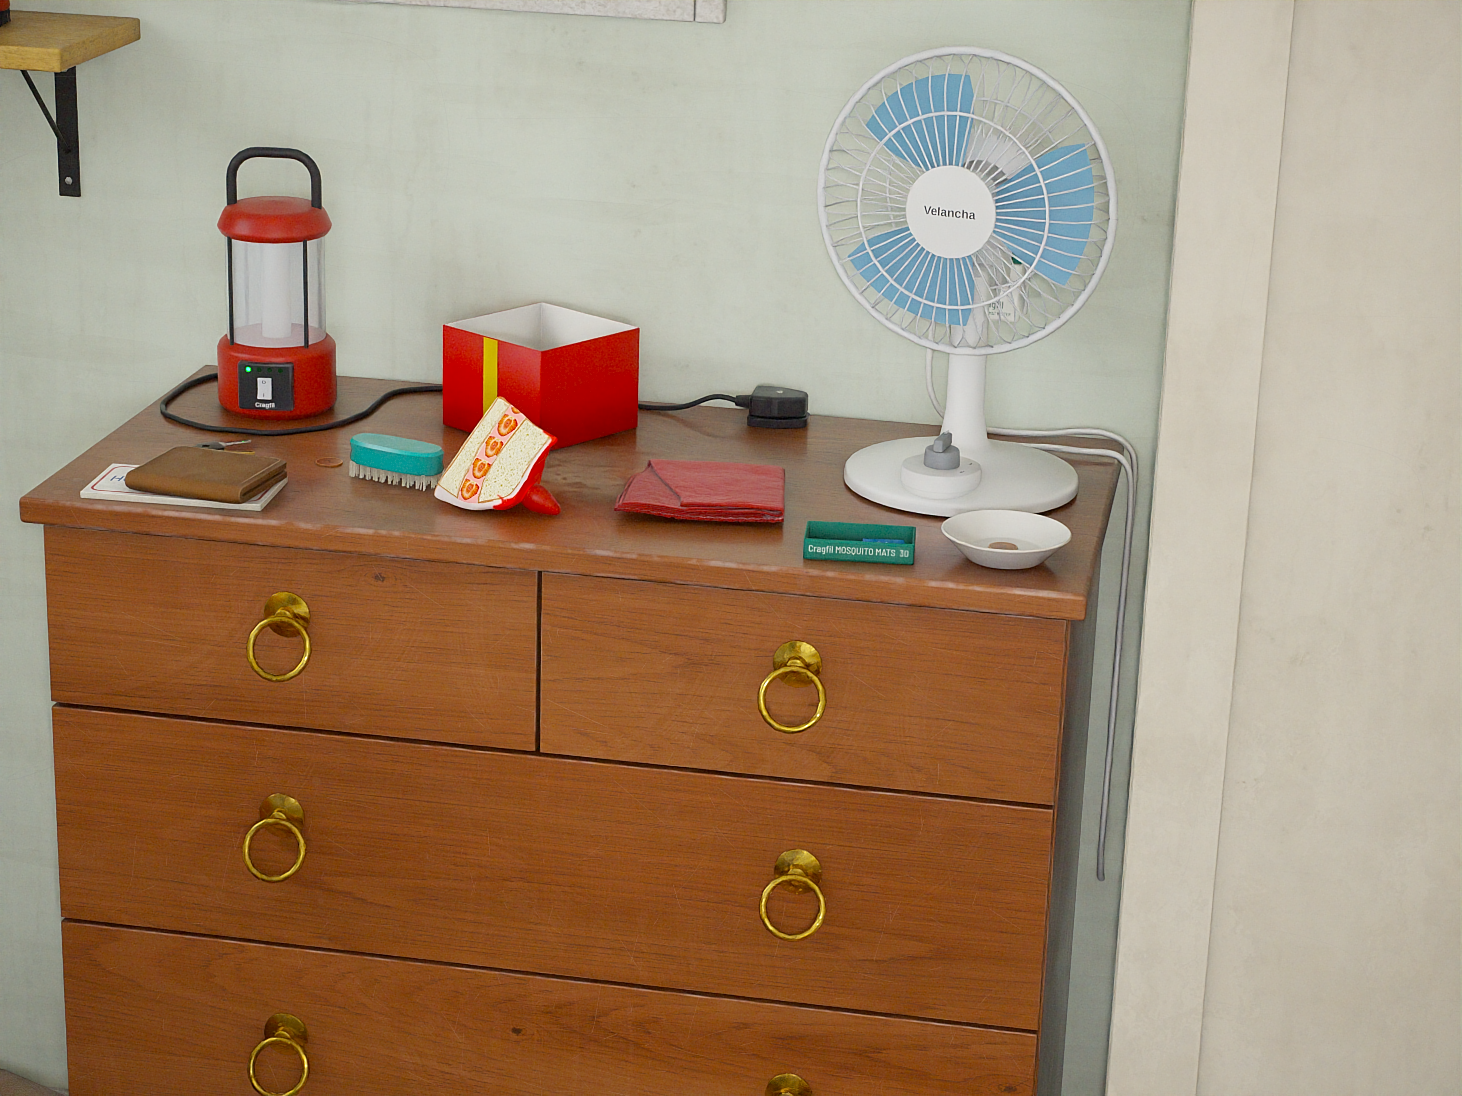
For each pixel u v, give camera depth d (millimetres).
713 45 2833
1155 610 2282
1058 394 2876
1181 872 2345
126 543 2600
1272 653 2284
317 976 2699
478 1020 2682
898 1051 2613
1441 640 2256
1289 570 2261
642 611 2529
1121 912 2387
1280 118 2150
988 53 2541
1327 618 2267
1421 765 2289
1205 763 2313
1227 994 2379
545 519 2578
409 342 2984
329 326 2994
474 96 2892
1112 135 2789
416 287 2964
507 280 2944
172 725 2648
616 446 2790
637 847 2599
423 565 2554
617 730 2568
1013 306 2565
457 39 2878
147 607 2616
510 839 2620
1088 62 2772
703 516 2574
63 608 2632
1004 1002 2579
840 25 2804
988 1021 2588
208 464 2618
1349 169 2160
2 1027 3327
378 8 2883
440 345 2979
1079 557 2526
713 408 2920
